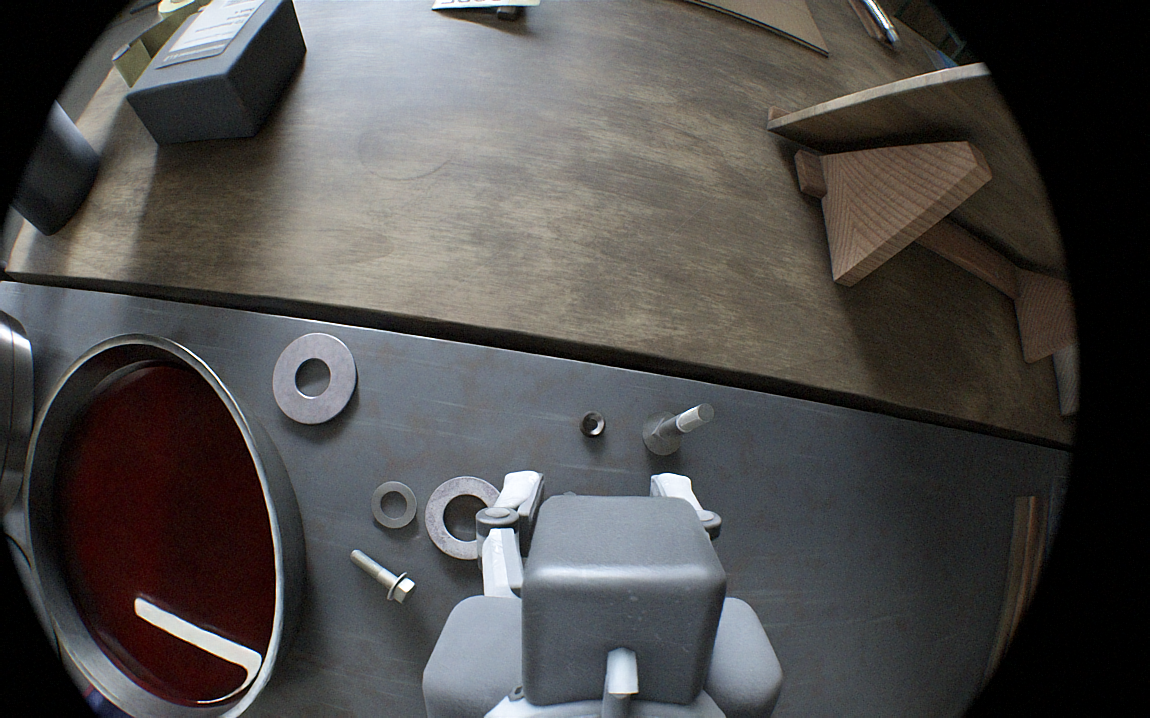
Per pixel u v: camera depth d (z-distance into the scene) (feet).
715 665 0.193
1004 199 0.720
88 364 0.711
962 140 0.593
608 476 0.899
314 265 0.954
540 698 0.170
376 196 1.004
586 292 0.984
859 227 0.941
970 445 0.991
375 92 1.085
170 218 0.958
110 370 0.776
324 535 0.827
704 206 1.067
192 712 0.610
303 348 0.897
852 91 1.304
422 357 0.925
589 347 0.970
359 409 0.891
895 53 1.499
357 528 0.837
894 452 0.961
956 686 0.800
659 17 1.267
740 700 0.178
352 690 0.754
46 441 0.673
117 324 0.880
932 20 5.781
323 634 0.778
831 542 0.896
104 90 1.079
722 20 1.310
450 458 0.884
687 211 1.058
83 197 0.944
